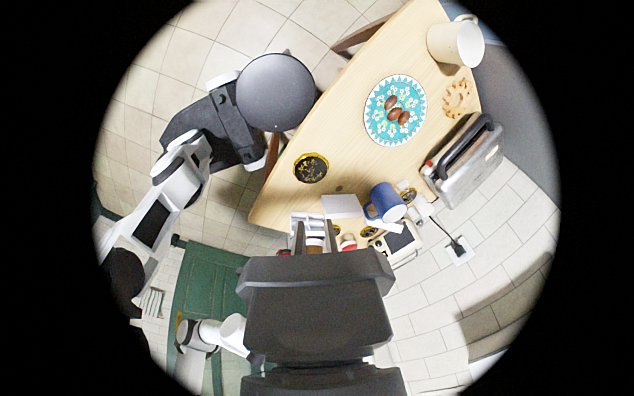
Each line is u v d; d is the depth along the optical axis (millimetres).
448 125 315
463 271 383
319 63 703
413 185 456
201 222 1368
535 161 197
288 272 91
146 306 716
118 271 142
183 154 413
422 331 396
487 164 286
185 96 613
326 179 372
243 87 401
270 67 379
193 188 414
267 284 84
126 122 503
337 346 51
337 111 262
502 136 224
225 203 1273
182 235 1443
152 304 780
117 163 631
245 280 85
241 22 438
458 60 145
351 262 97
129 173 744
